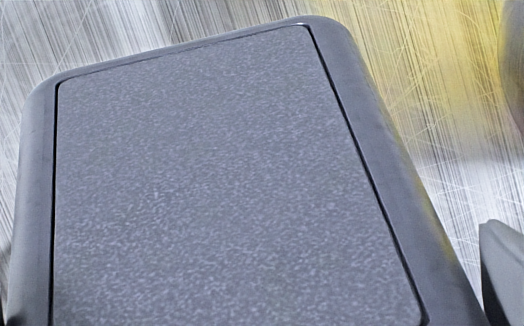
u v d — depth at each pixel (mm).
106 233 180
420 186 179
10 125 293
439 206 306
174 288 166
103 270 172
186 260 171
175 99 212
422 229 167
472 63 294
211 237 174
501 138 300
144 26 287
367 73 212
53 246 183
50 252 179
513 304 153
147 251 174
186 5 285
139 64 226
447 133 299
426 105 297
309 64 213
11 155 296
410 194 175
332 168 183
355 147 188
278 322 155
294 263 165
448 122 298
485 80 295
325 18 229
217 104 207
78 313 165
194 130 201
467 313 151
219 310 160
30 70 289
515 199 306
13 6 283
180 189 187
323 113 198
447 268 159
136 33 287
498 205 307
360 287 158
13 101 291
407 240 165
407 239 165
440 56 293
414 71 293
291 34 225
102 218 184
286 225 173
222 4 286
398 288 156
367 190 177
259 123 199
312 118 197
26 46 287
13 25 285
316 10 287
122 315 163
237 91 210
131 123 208
